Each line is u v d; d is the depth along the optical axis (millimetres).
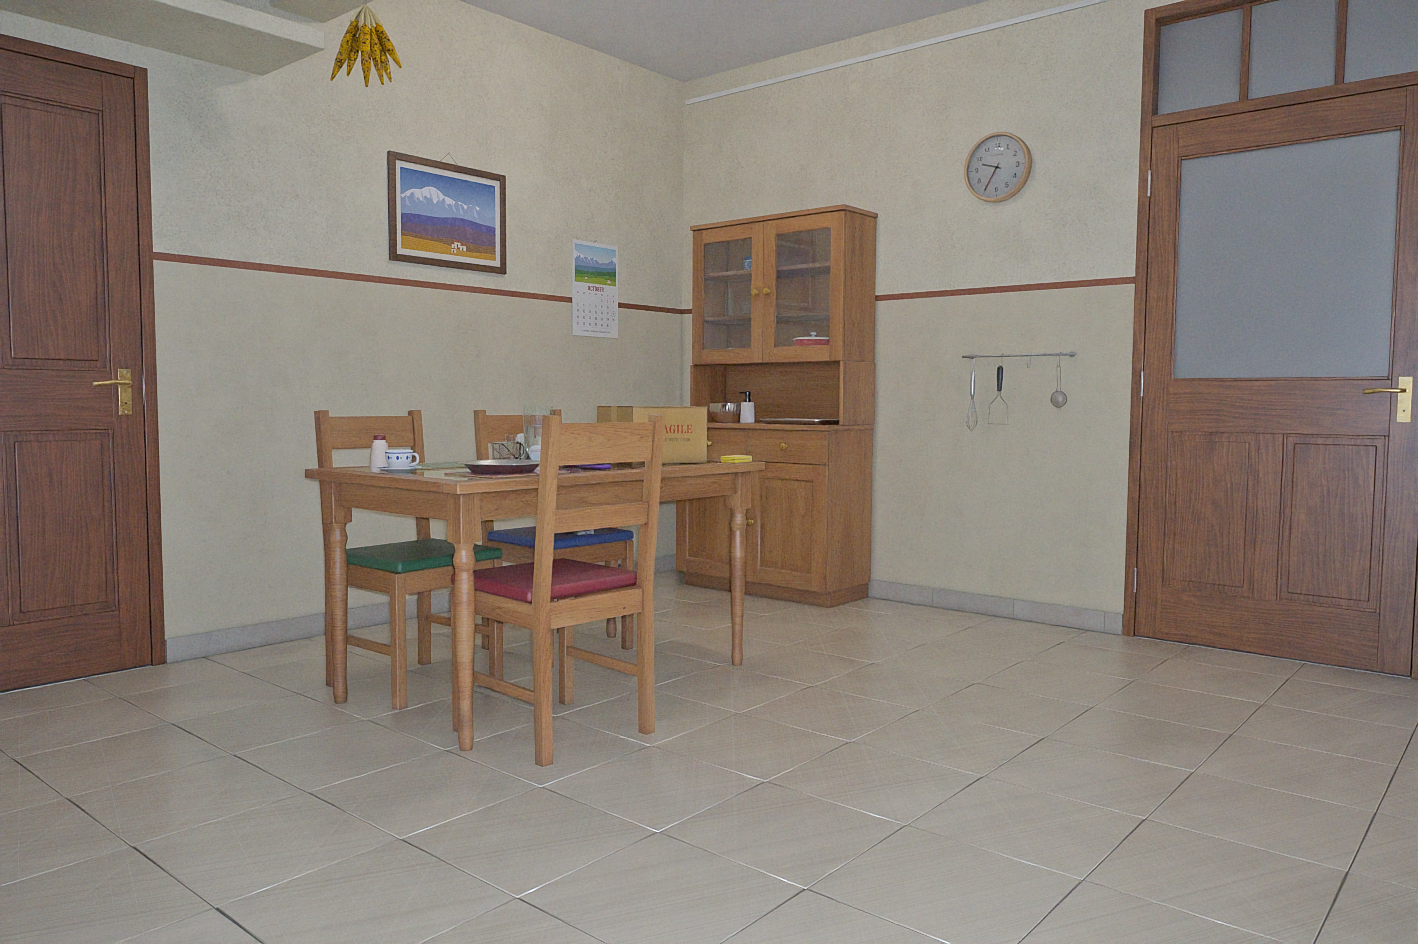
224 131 3767
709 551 5152
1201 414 4001
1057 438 4382
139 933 1834
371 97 4215
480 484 2719
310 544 4106
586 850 2184
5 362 3283
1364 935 1852
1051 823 2338
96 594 3514
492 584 2793
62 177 3374
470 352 4657
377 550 3359
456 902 1954
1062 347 4349
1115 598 4254
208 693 3328
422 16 4381
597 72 5169
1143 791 2535
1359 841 2251
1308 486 3776
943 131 4660
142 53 3541
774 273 4950
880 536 4978
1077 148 4268
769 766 2692
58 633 3428
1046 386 4402
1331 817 2381
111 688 3378
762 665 3720
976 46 4537
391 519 4384
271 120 3899
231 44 3522
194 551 3758
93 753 2761
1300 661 3819
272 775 2609
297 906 1935
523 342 4889
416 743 2857
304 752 2778
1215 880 2063
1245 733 2984
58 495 3411
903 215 4813
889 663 3759
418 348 4446
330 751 2787
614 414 3554
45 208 3341
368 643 3261
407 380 4411
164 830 2272
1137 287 4131
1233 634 3963
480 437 3892
